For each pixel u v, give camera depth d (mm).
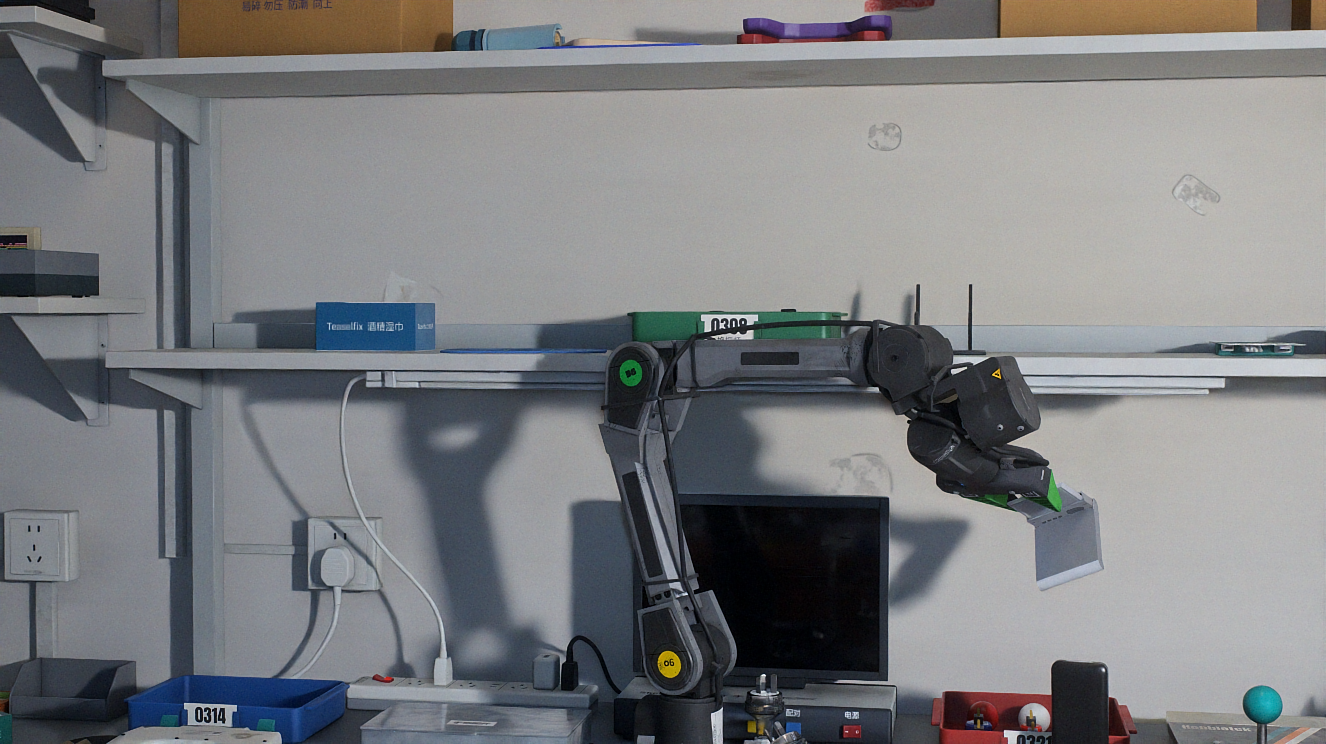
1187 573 2035
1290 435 2010
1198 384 1803
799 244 2097
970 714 1965
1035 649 2067
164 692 2045
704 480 2127
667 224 2124
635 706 1943
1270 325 2009
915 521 2086
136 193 2239
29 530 2244
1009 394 1576
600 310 2142
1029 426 1582
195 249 2177
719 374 1728
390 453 2194
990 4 2050
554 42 1953
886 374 1627
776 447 2111
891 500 2090
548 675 2060
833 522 1975
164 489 2232
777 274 2103
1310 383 2004
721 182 2111
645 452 1777
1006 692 2075
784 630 1989
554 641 2166
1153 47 1776
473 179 2163
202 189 2173
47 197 2260
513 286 2159
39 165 2260
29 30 2035
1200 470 2028
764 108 2099
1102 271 2039
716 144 2110
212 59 1947
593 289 2142
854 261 2087
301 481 2215
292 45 1948
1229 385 2019
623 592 2149
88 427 2262
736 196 2108
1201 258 2019
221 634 2209
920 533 2085
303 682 2074
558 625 2165
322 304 2030
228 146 2216
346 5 1932
